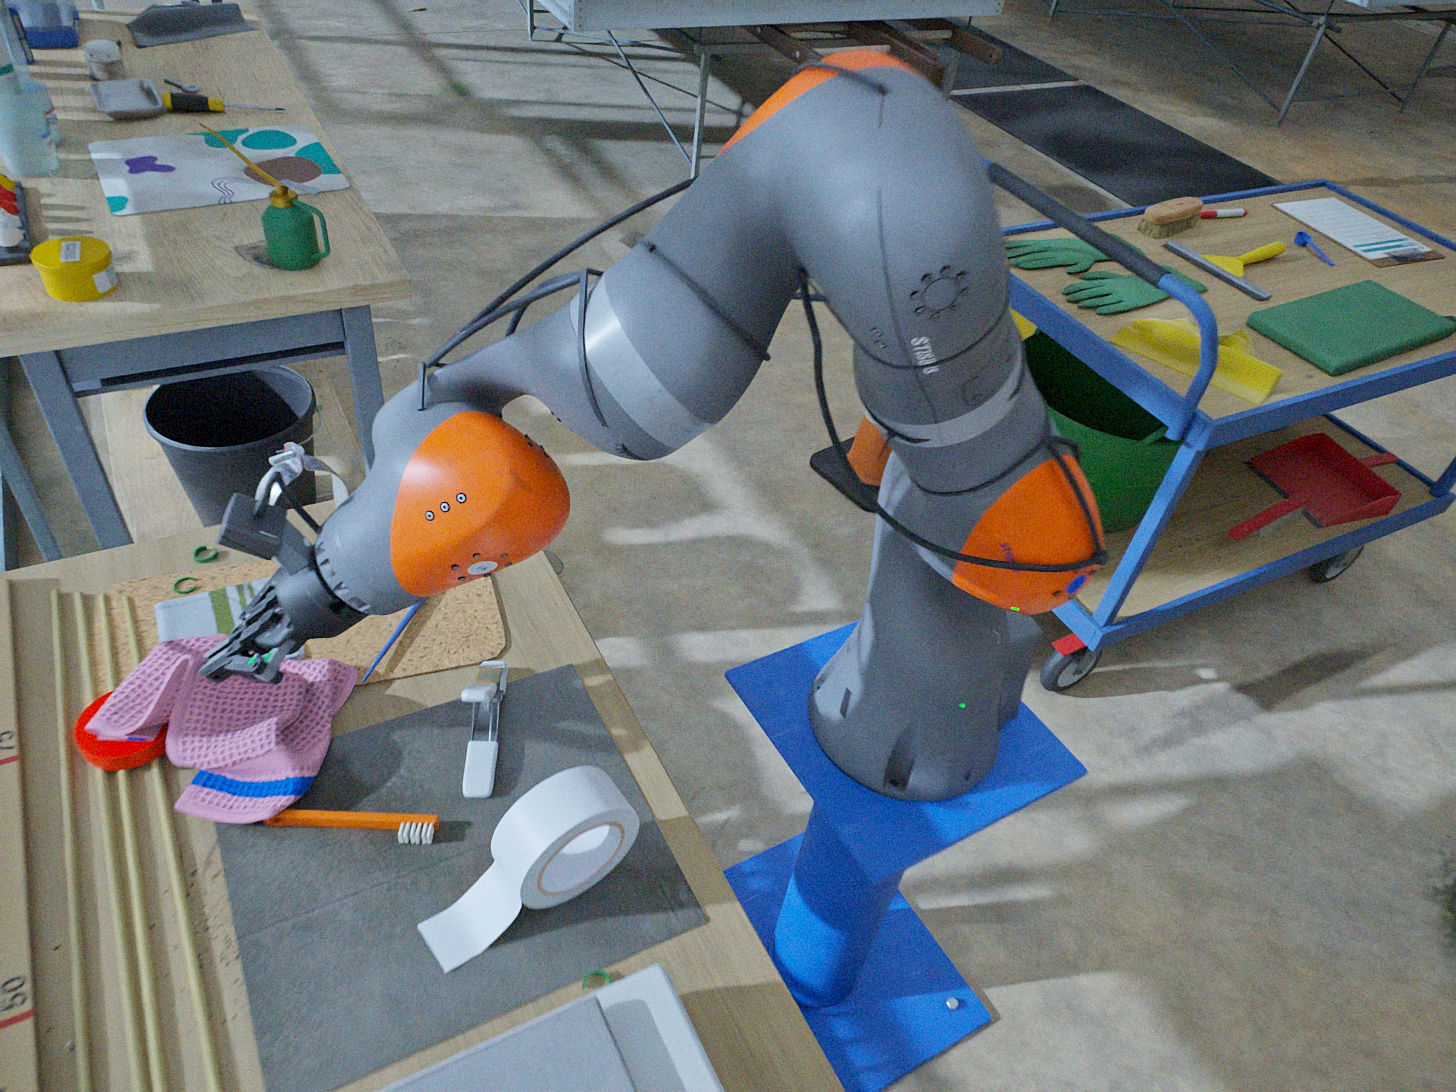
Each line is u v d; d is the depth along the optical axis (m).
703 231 0.681
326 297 1.510
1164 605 2.034
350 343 1.629
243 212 1.647
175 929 0.811
